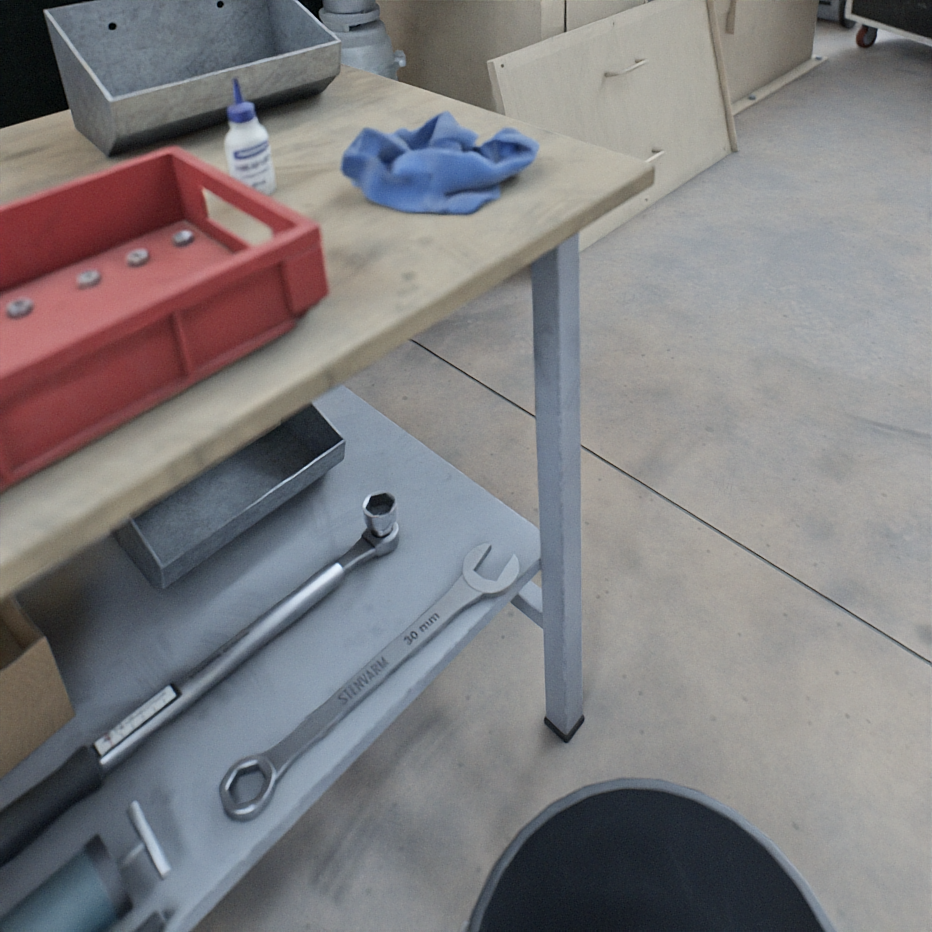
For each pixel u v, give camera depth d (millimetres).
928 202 2295
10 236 569
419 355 1751
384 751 1040
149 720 766
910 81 3169
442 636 865
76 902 623
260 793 722
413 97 930
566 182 725
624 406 1592
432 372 1699
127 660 851
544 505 905
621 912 812
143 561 914
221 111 835
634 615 1198
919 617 1184
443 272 599
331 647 858
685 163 2448
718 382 1647
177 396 485
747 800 980
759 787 993
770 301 1891
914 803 973
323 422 1049
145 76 910
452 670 1132
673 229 2200
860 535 1312
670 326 1817
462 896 904
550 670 1012
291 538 982
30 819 692
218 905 902
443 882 916
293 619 873
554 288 776
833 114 2892
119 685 828
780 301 1890
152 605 907
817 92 3091
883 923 874
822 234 2155
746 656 1139
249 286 506
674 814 761
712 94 2549
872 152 2600
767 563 1274
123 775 752
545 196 702
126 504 427
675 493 1398
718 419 1554
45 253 590
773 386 1632
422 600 904
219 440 461
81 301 558
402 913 892
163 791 739
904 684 1099
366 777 1014
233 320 504
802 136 2728
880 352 1717
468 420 1570
